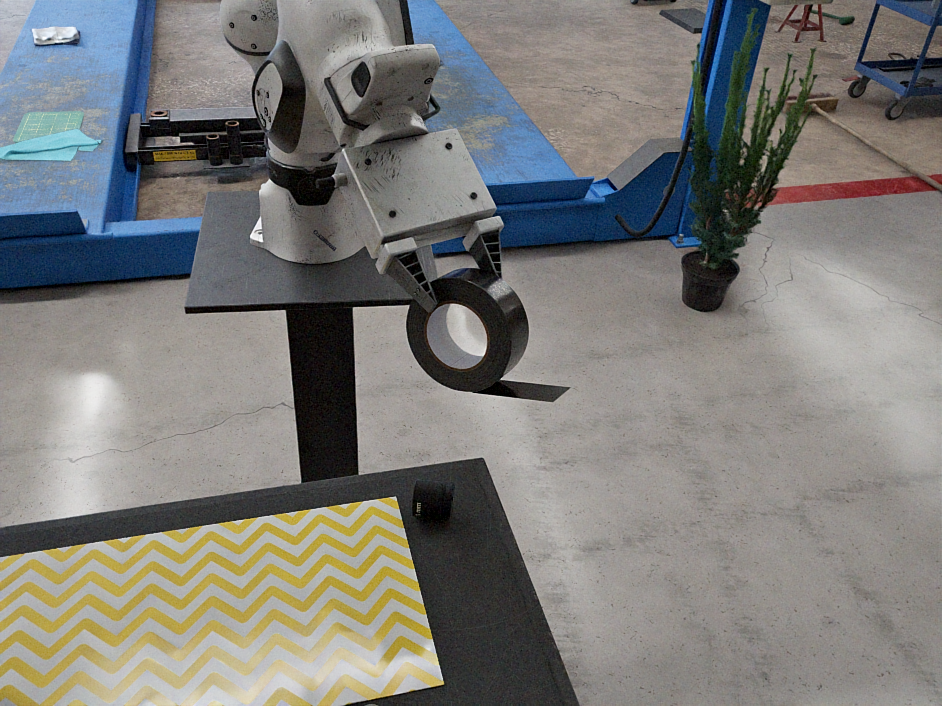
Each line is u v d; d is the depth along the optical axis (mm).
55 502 2099
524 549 2051
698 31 5623
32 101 3584
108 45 4202
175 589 774
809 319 2929
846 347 2804
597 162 3900
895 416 2530
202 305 1126
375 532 838
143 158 3460
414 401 2473
